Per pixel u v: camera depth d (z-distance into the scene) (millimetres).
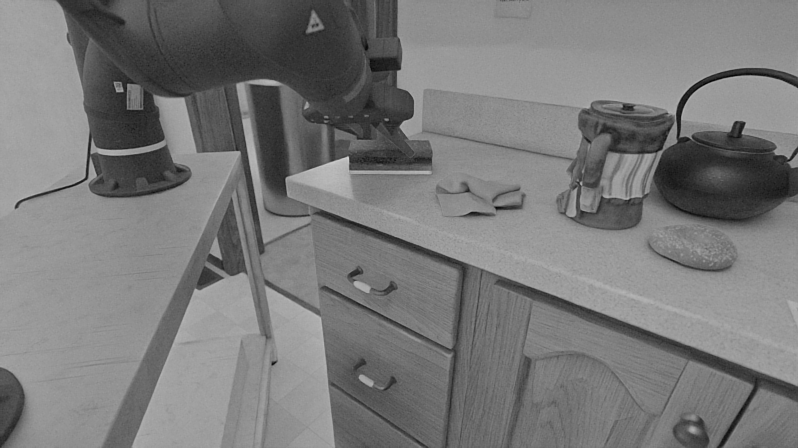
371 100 494
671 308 403
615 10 700
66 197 862
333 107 432
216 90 1690
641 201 545
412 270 627
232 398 1115
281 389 1430
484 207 588
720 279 447
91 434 378
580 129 533
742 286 435
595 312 492
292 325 1726
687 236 501
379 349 762
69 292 570
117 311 535
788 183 525
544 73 807
